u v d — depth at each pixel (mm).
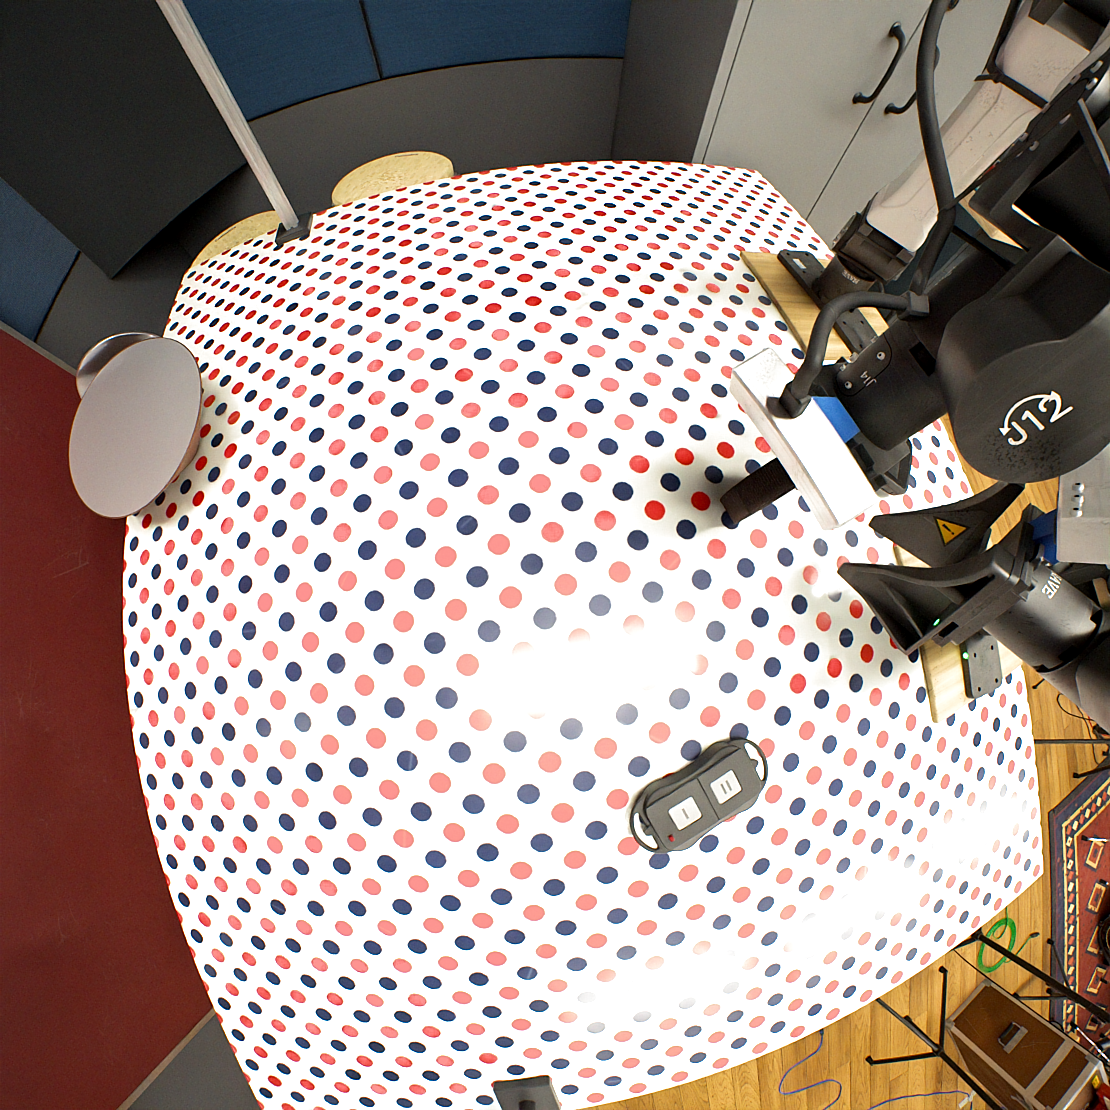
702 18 295
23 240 284
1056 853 899
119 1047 204
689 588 325
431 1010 245
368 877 274
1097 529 83
